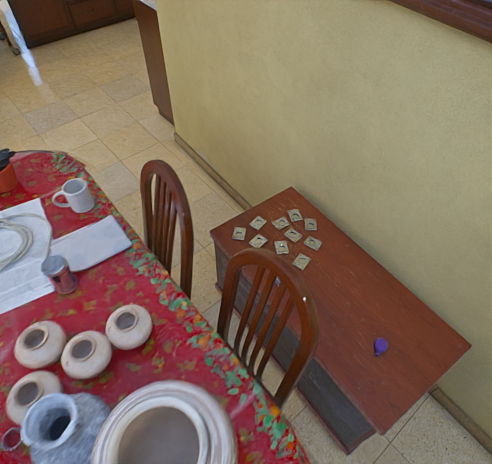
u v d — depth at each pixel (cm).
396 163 122.8
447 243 121.6
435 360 123.2
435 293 136.7
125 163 259.1
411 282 144.2
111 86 319.3
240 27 154.0
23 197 133.3
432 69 98.6
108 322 96.0
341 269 144.6
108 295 109.7
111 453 62.9
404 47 101.9
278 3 131.0
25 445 85.4
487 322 123.9
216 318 188.5
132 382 94.6
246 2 143.9
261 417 89.7
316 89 136.0
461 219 113.2
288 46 137.0
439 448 154.7
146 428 84.1
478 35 83.5
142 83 323.1
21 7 329.8
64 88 316.0
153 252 133.0
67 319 104.8
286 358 154.3
